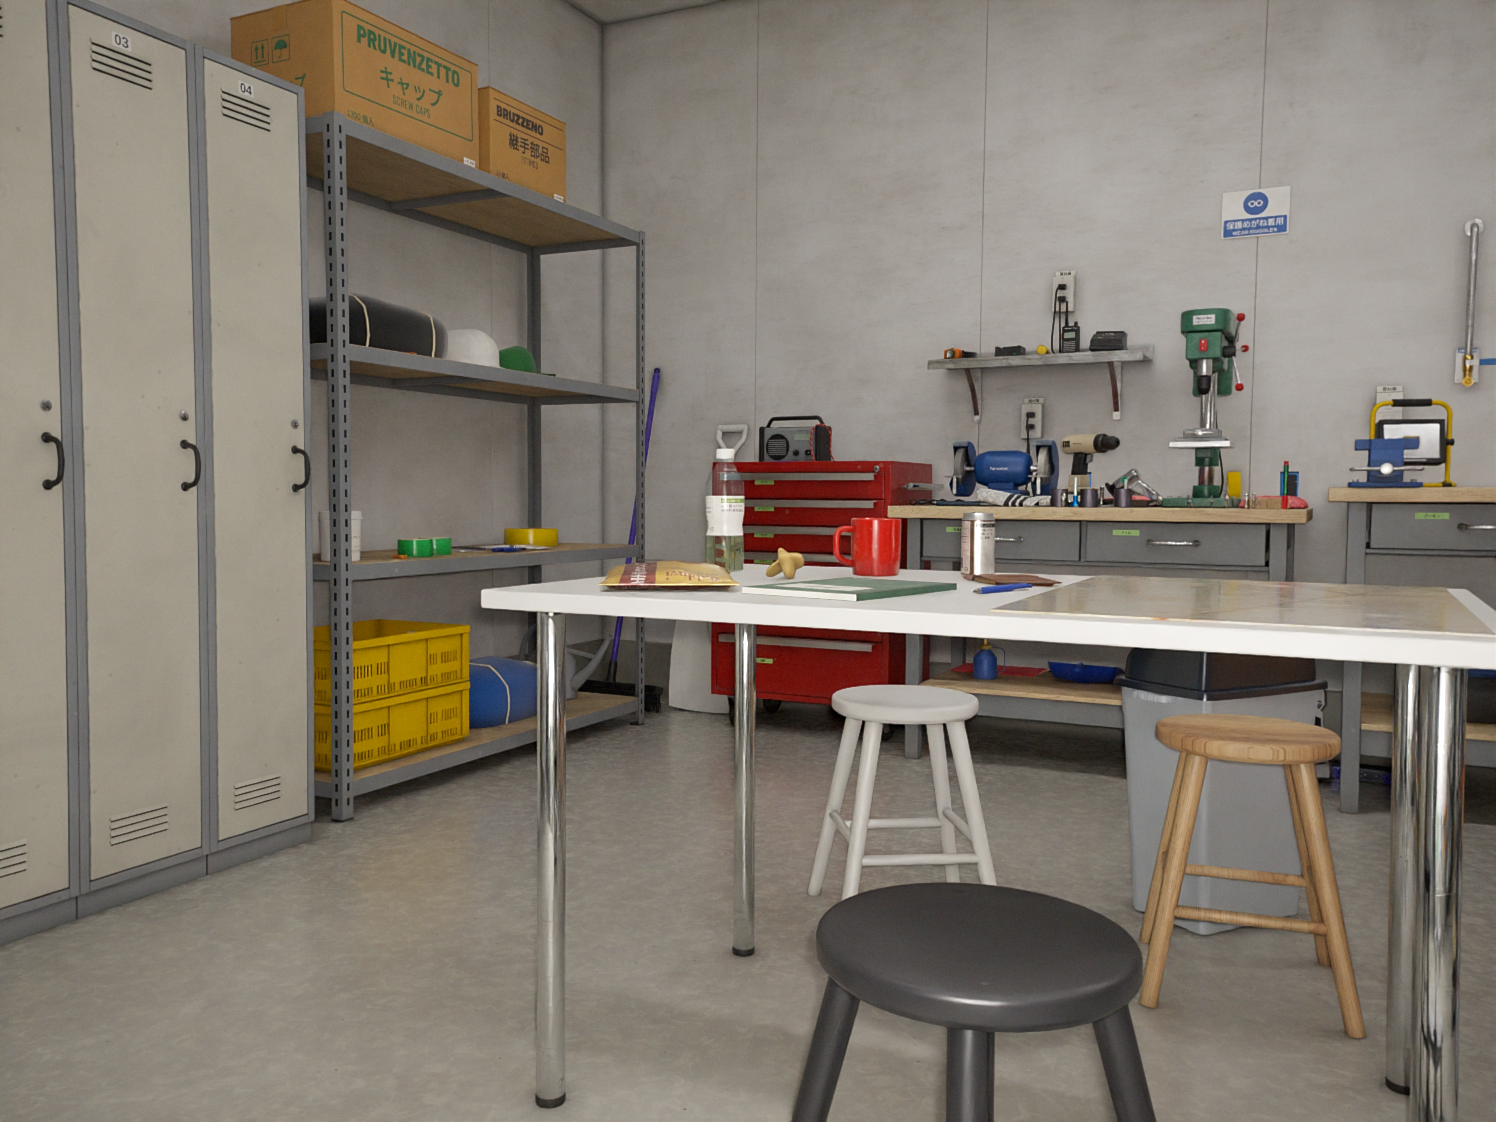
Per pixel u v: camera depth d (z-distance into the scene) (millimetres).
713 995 2113
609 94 5192
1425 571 3909
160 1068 1854
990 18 4454
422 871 2794
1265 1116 1732
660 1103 1743
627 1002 2082
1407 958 1794
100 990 2141
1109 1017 1105
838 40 4719
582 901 2592
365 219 3978
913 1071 1844
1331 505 4019
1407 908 1791
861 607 1448
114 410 2518
